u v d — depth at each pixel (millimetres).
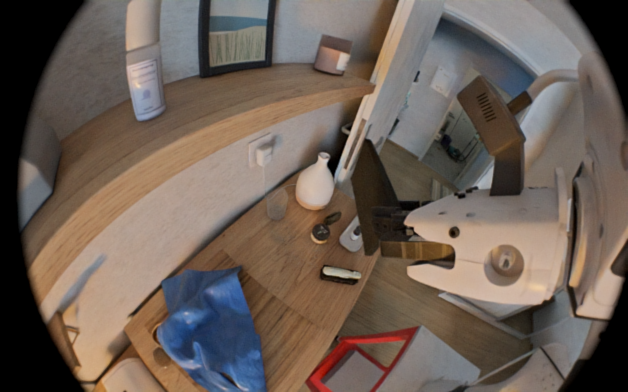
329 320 417
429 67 2184
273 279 458
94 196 50
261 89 194
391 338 513
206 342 262
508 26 464
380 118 785
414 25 414
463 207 85
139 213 231
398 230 128
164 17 99
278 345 340
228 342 293
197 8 129
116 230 185
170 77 175
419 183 2622
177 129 108
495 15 476
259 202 620
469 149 4183
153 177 93
